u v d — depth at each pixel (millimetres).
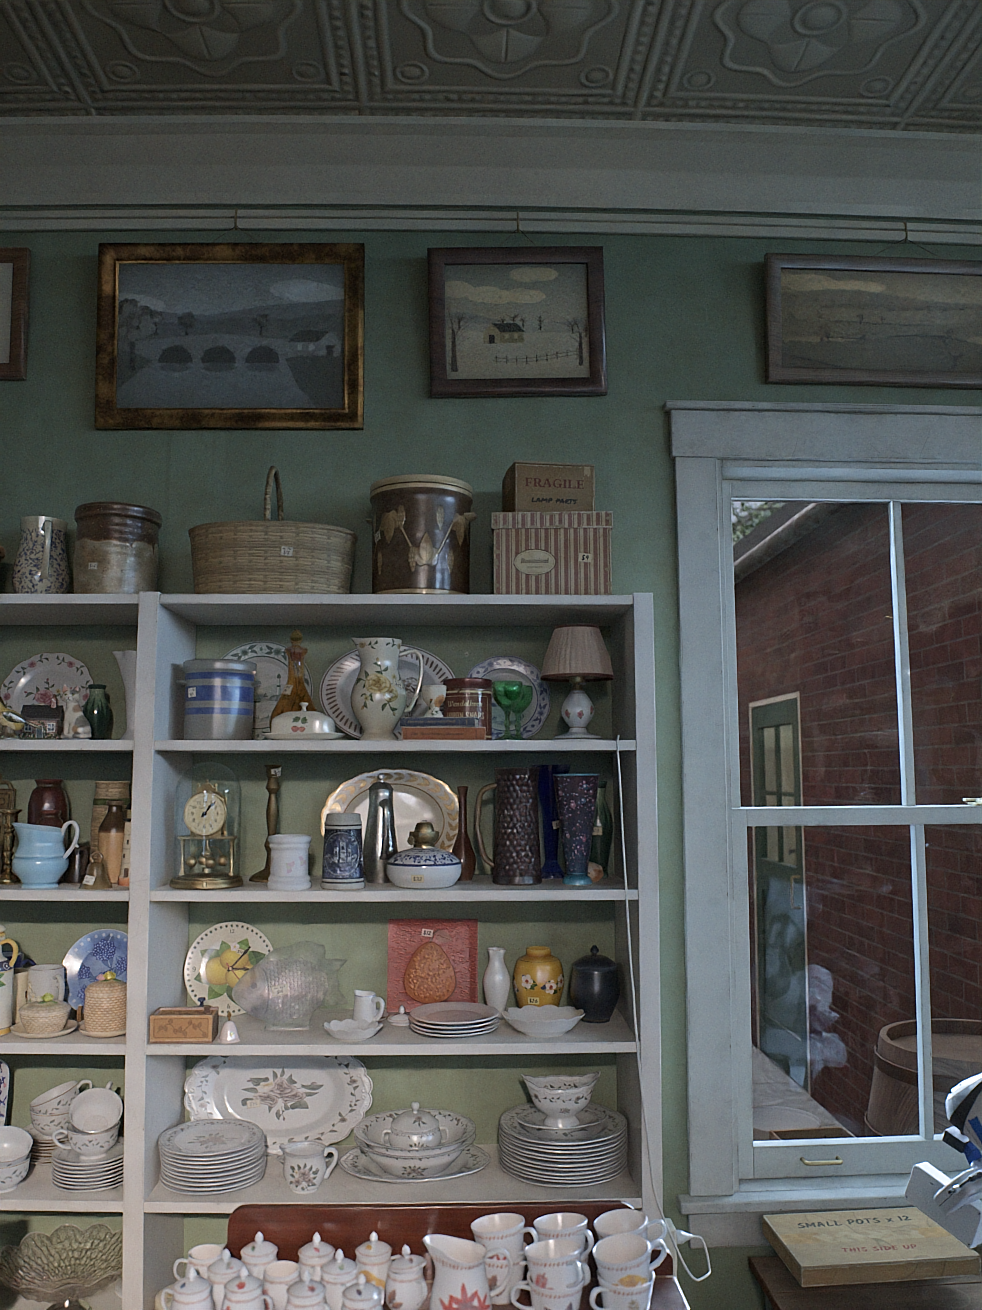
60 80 2078
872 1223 1969
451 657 2212
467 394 2255
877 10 1883
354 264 2245
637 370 2300
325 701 2154
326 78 2092
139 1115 1806
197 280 2242
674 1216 2091
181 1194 1828
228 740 1891
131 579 2015
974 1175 1686
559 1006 2134
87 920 2124
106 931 2068
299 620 2139
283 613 2044
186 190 2295
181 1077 2059
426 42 1987
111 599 1915
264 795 2166
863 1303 1859
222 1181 1815
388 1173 1913
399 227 2308
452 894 1872
